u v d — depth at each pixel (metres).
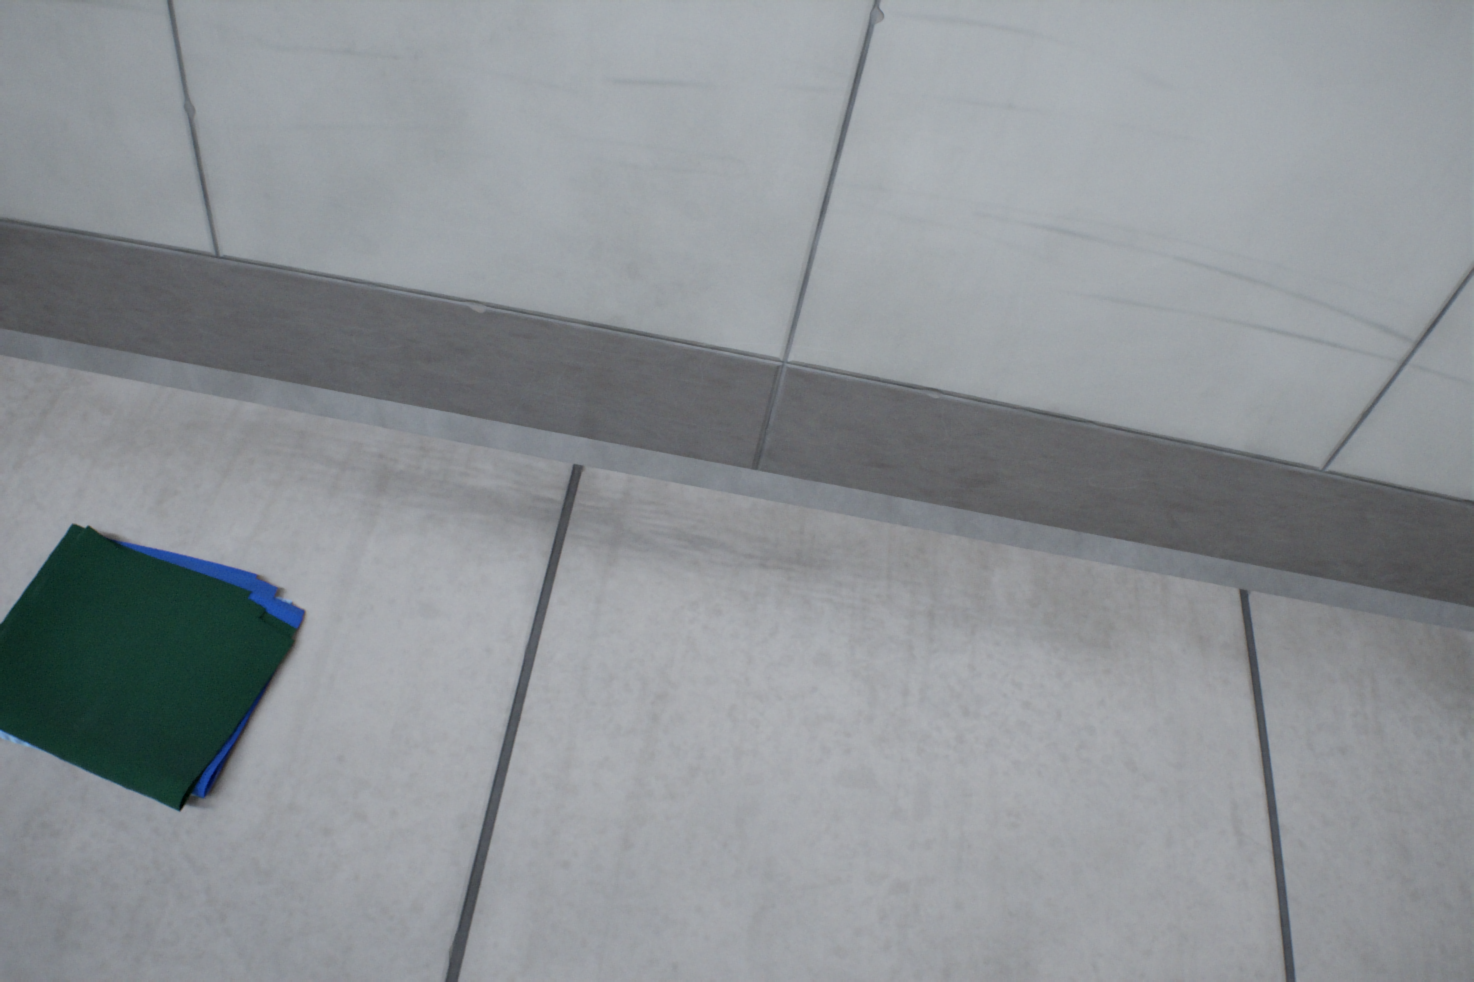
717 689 0.640
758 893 0.577
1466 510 0.672
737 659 0.652
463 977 0.532
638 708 0.626
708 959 0.554
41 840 0.533
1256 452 0.657
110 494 0.651
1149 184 0.535
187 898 0.530
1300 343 0.594
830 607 0.681
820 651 0.663
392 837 0.565
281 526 0.657
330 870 0.550
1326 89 0.486
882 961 0.565
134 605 0.594
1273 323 0.586
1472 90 0.474
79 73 0.546
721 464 0.716
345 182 0.584
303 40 0.524
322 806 0.568
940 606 0.693
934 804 0.619
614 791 0.597
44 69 0.546
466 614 0.643
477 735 0.603
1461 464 0.644
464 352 0.668
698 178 0.562
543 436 0.711
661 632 0.655
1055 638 0.691
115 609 0.591
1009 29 0.486
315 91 0.545
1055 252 0.571
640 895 0.567
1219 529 0.711
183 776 0.541
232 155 0.578
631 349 0.652
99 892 0.524
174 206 0.606
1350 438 0.640
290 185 0.589
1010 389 0.643
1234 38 0.475
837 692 0.649
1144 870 0.613
